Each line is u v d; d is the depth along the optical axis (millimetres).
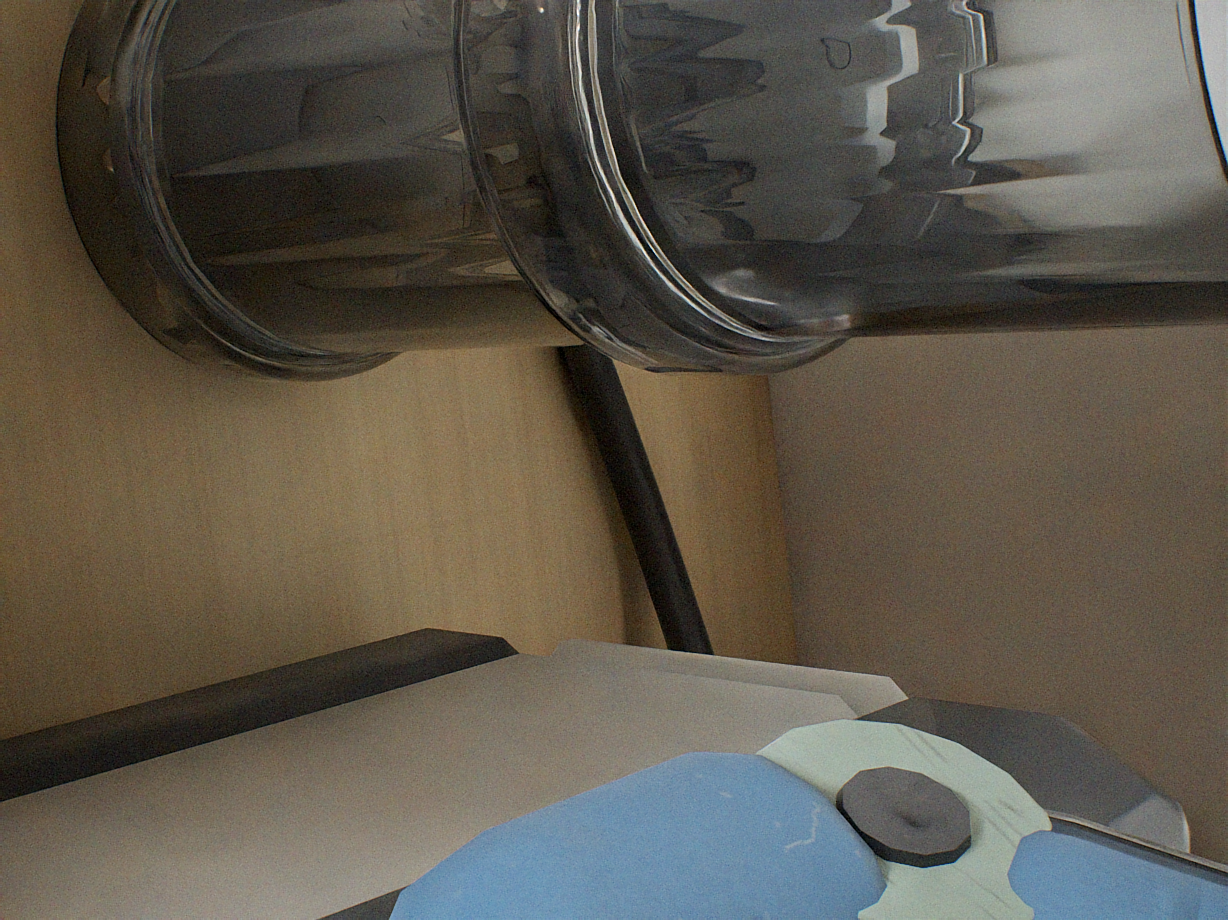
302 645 247
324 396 249
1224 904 71
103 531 228
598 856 66
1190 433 261
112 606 229
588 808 70
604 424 276
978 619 291
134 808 178
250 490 242
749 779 71
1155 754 273
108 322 228
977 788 75
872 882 69
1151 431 265
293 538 246
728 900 66
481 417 266
